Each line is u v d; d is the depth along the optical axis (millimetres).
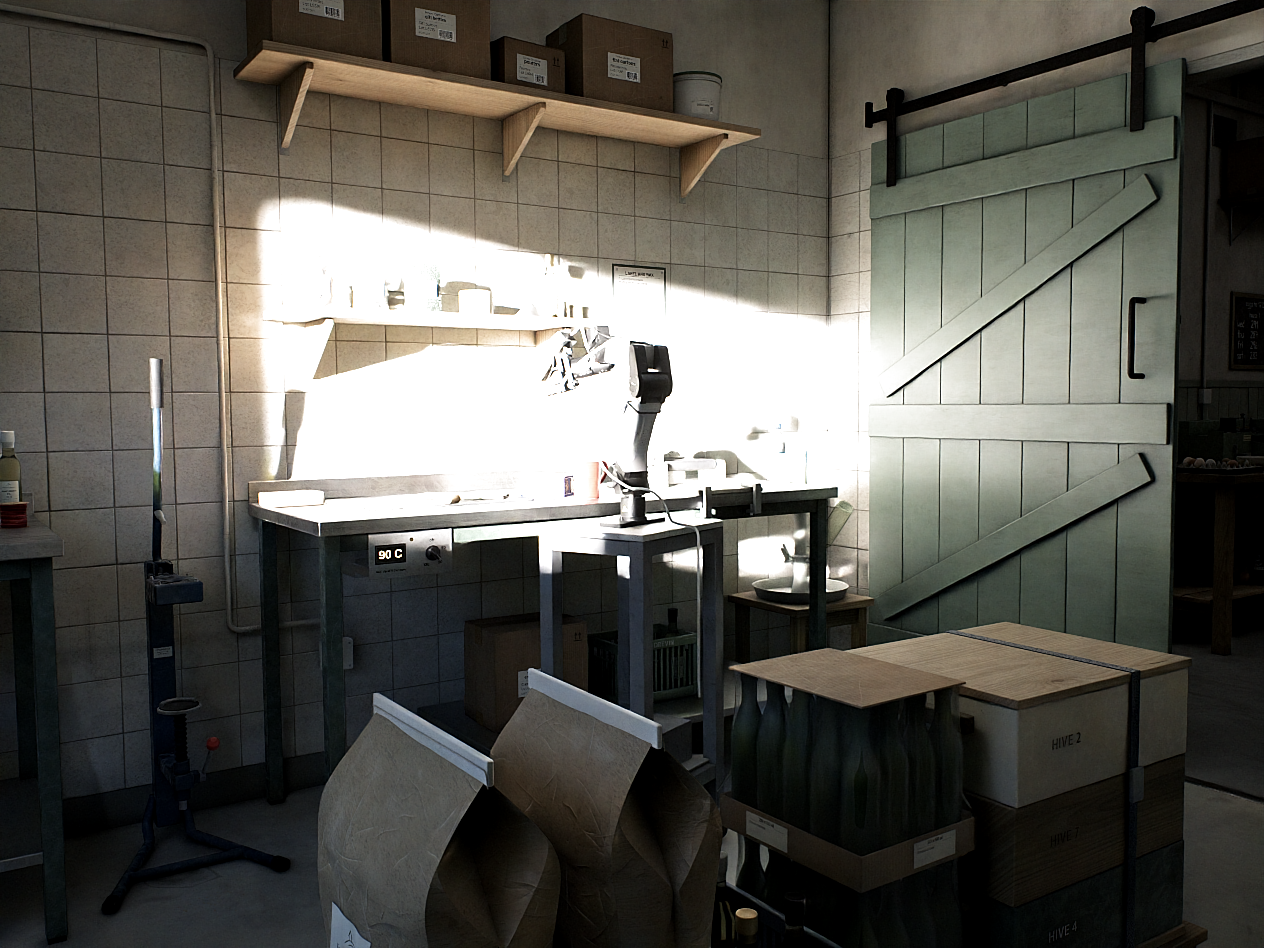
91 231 2805
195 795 3016
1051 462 3422
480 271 3430
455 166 3365
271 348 3076
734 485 3335
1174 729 2000
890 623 4016
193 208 2941
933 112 3813
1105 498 3254
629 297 3748
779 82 4090
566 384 2878
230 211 2996
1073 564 3372
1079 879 1859
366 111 3198
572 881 1381
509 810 1273
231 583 3046
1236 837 2781
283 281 3086
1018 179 3457
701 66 3881
